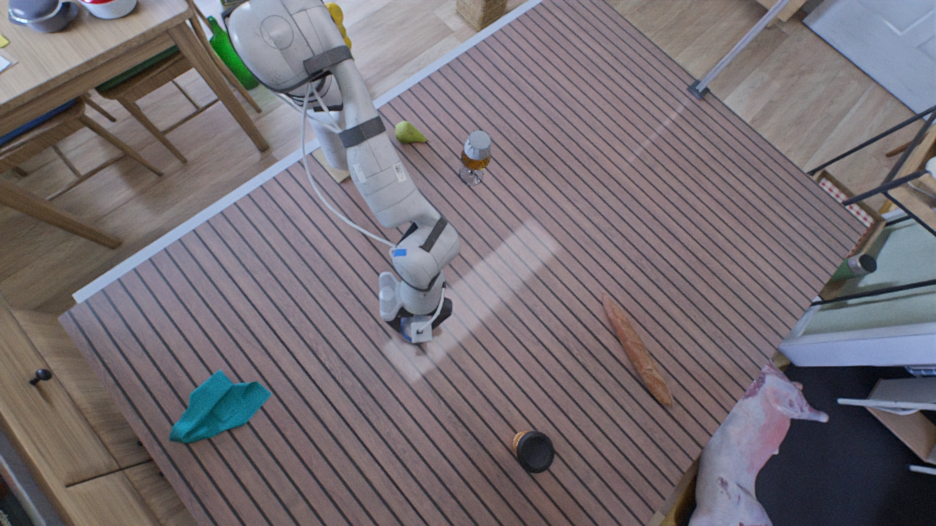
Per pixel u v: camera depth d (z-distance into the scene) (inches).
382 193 19.57
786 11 90.35
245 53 15.86
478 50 50.29
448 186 44.08
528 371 38.93
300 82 17.79
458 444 36.30
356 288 39.60
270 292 38.60
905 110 93.43
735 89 89.78
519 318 40.43
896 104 93.71
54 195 58.92
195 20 53.92
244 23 15.63
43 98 43.05
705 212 46.60
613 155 47.65
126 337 36.06
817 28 97.10
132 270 37.86
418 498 34.66
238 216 40.54
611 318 40.49
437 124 46.35
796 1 87.94
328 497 33.97
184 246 39.06
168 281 37.91
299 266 39.66
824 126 89.26
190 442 33.65
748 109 88.41
